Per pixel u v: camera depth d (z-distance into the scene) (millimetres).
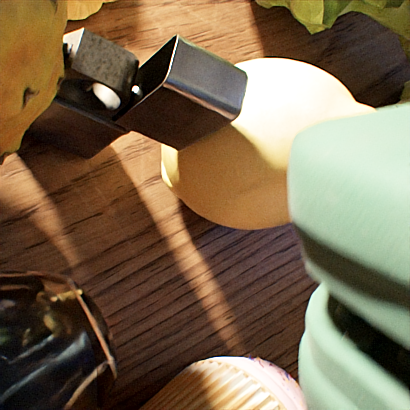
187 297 249
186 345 245
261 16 294
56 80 158
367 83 321
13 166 225
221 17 283
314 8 234
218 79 180
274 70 210
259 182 206
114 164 244
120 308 235
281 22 299
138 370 234
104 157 243
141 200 247
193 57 177
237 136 204
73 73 181
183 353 244
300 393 217
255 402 193
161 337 241
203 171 213
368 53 325
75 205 234
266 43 293
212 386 197
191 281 251
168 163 228
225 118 183
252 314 263
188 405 190
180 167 221
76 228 232
